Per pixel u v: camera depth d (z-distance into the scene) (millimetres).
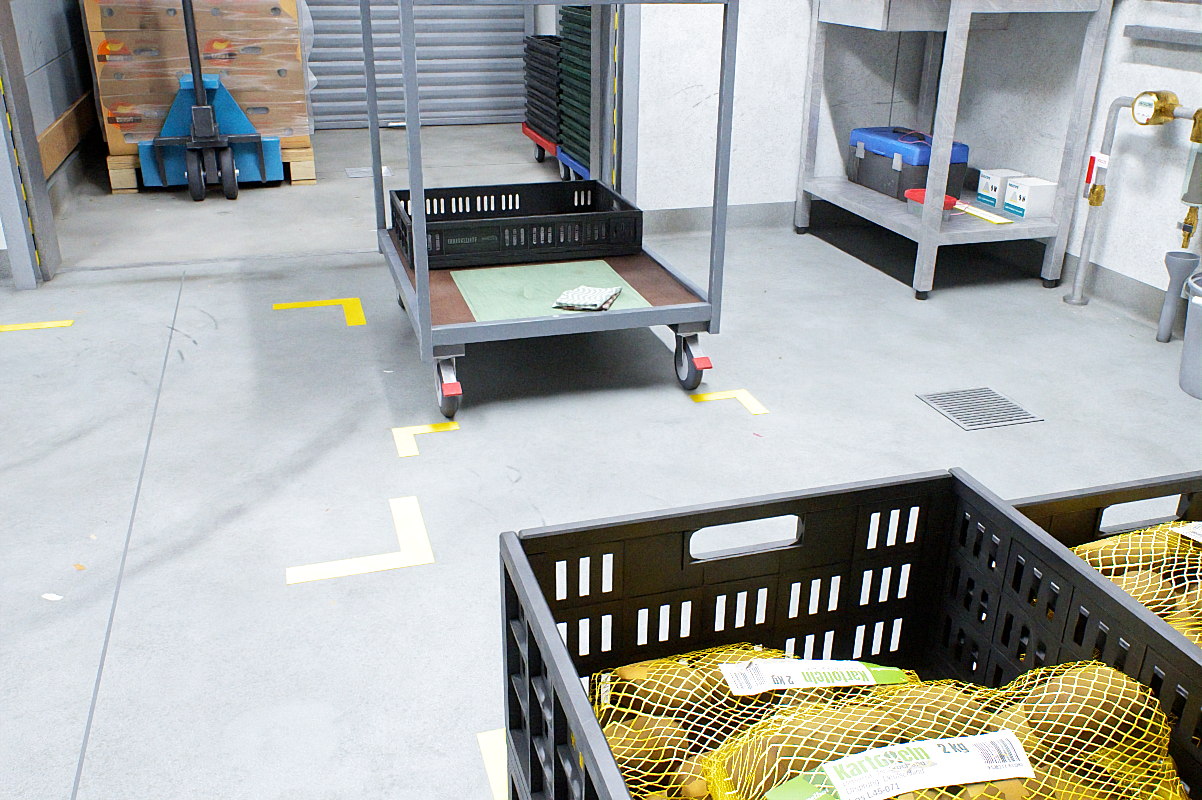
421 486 2010
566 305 2318
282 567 1746
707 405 2378
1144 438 2245
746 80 3580
